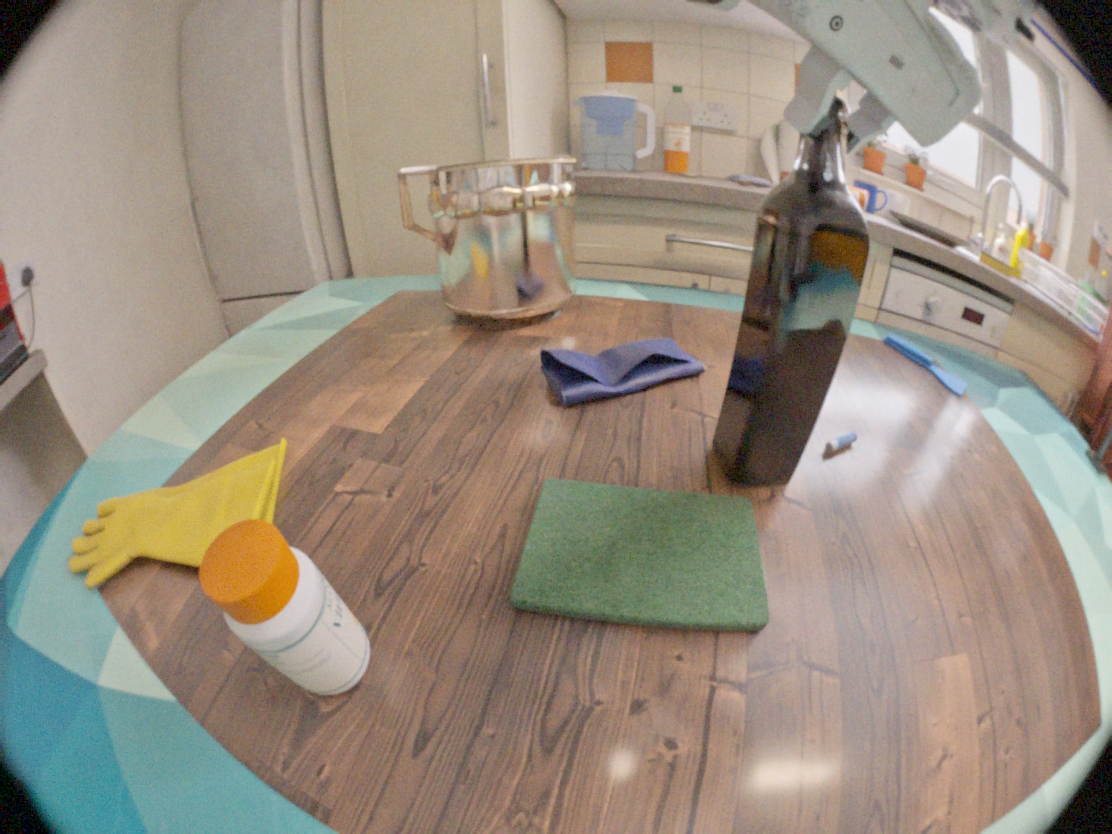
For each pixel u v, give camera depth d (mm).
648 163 1081
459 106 665
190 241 895
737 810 108
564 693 169
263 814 94
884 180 816
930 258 499
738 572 209
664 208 676
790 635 179
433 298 631
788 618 188
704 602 196
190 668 151
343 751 136
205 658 160
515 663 184
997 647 116
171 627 169
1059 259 536
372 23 543
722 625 184
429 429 346
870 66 82
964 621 145
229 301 1059
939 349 486
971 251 787
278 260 896
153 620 169
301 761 126
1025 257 593
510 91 636
